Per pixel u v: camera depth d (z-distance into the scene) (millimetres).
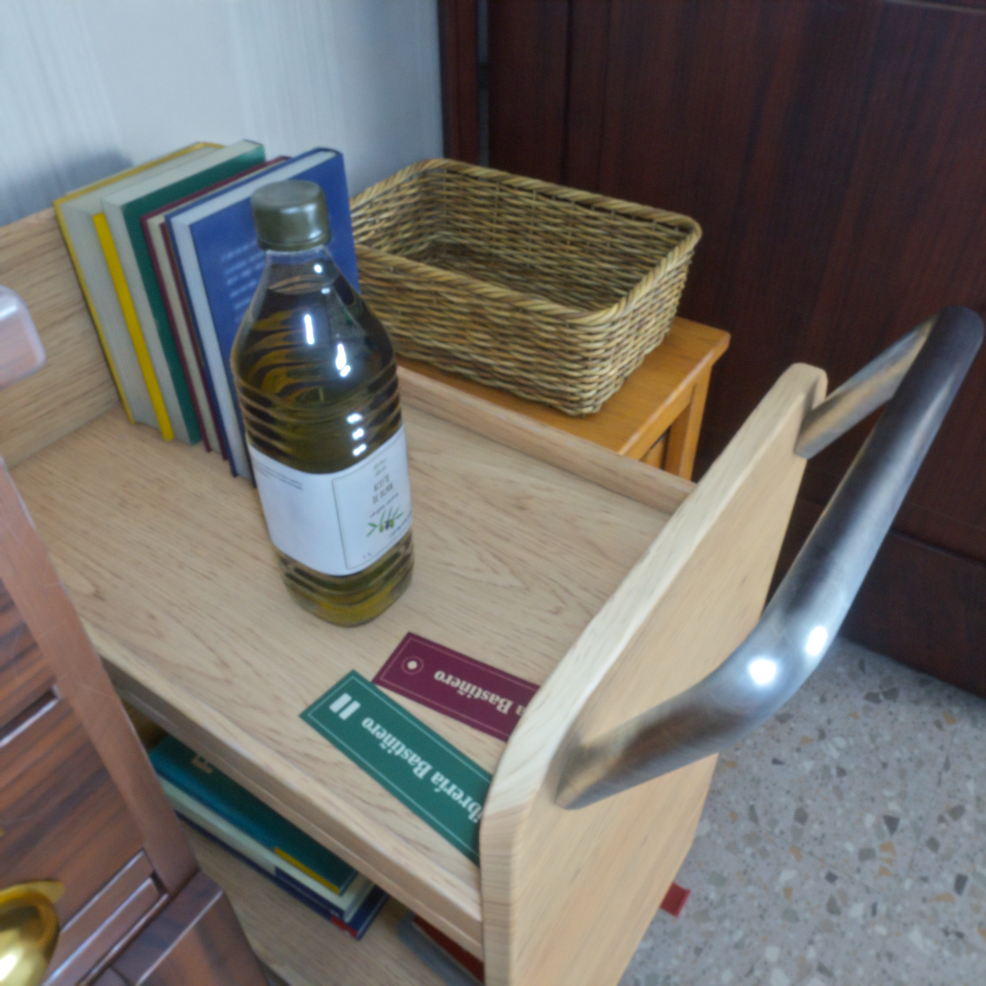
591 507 662
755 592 608
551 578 608
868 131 880
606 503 665
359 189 991
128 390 719
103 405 755
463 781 492
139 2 698
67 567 619
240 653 561
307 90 874
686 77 954
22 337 225
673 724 282
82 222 618
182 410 696
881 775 1111
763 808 1079
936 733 1156
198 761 907
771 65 898
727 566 478
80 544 636
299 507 506
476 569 615
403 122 1010
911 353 445
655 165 1031
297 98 867
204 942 436
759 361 1098
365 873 467
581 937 540
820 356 1046
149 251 599
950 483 1042
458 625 577
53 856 351
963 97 818
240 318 600
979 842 1045
